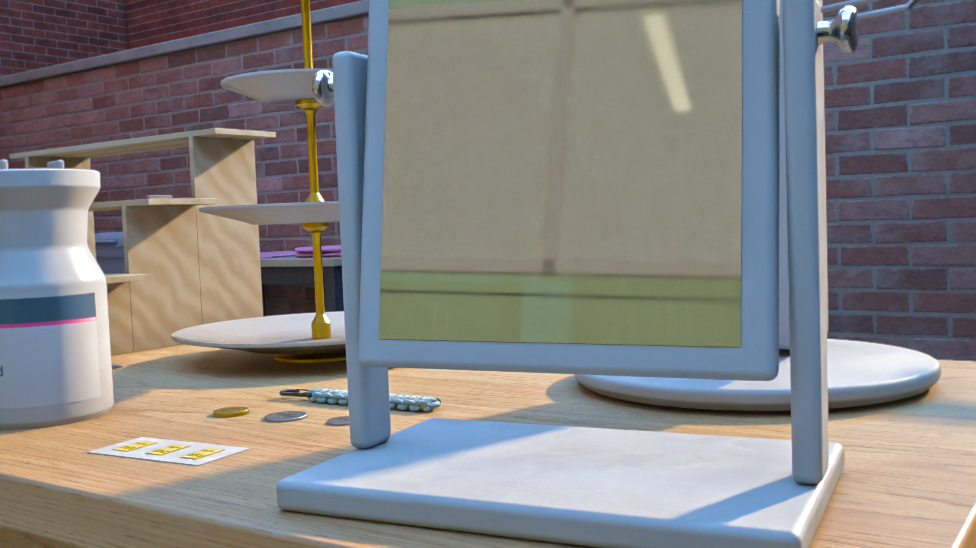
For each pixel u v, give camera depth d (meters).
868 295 3.205
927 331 3.110
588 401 0.644
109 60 5.289
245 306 1.126
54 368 0.626
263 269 3.757
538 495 0.383
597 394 0.668
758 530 0.333
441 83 0.442
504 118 0.427
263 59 4.678
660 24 0.398
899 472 0.445
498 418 0.601
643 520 0.350
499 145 0.427
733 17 0.385
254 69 4.720
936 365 0.636
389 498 0.396
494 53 0.431
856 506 0.397
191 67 4.970
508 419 0.597
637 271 0.396
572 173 0.411
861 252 3.207
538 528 0.367
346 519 0.407
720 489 0.381
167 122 5.105
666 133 0.394
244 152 1.124
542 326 0.412
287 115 4.617
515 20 0.428
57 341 0.627
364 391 0.468
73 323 0.634
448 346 0.432
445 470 0.426
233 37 4.737
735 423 0.561
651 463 0.425
